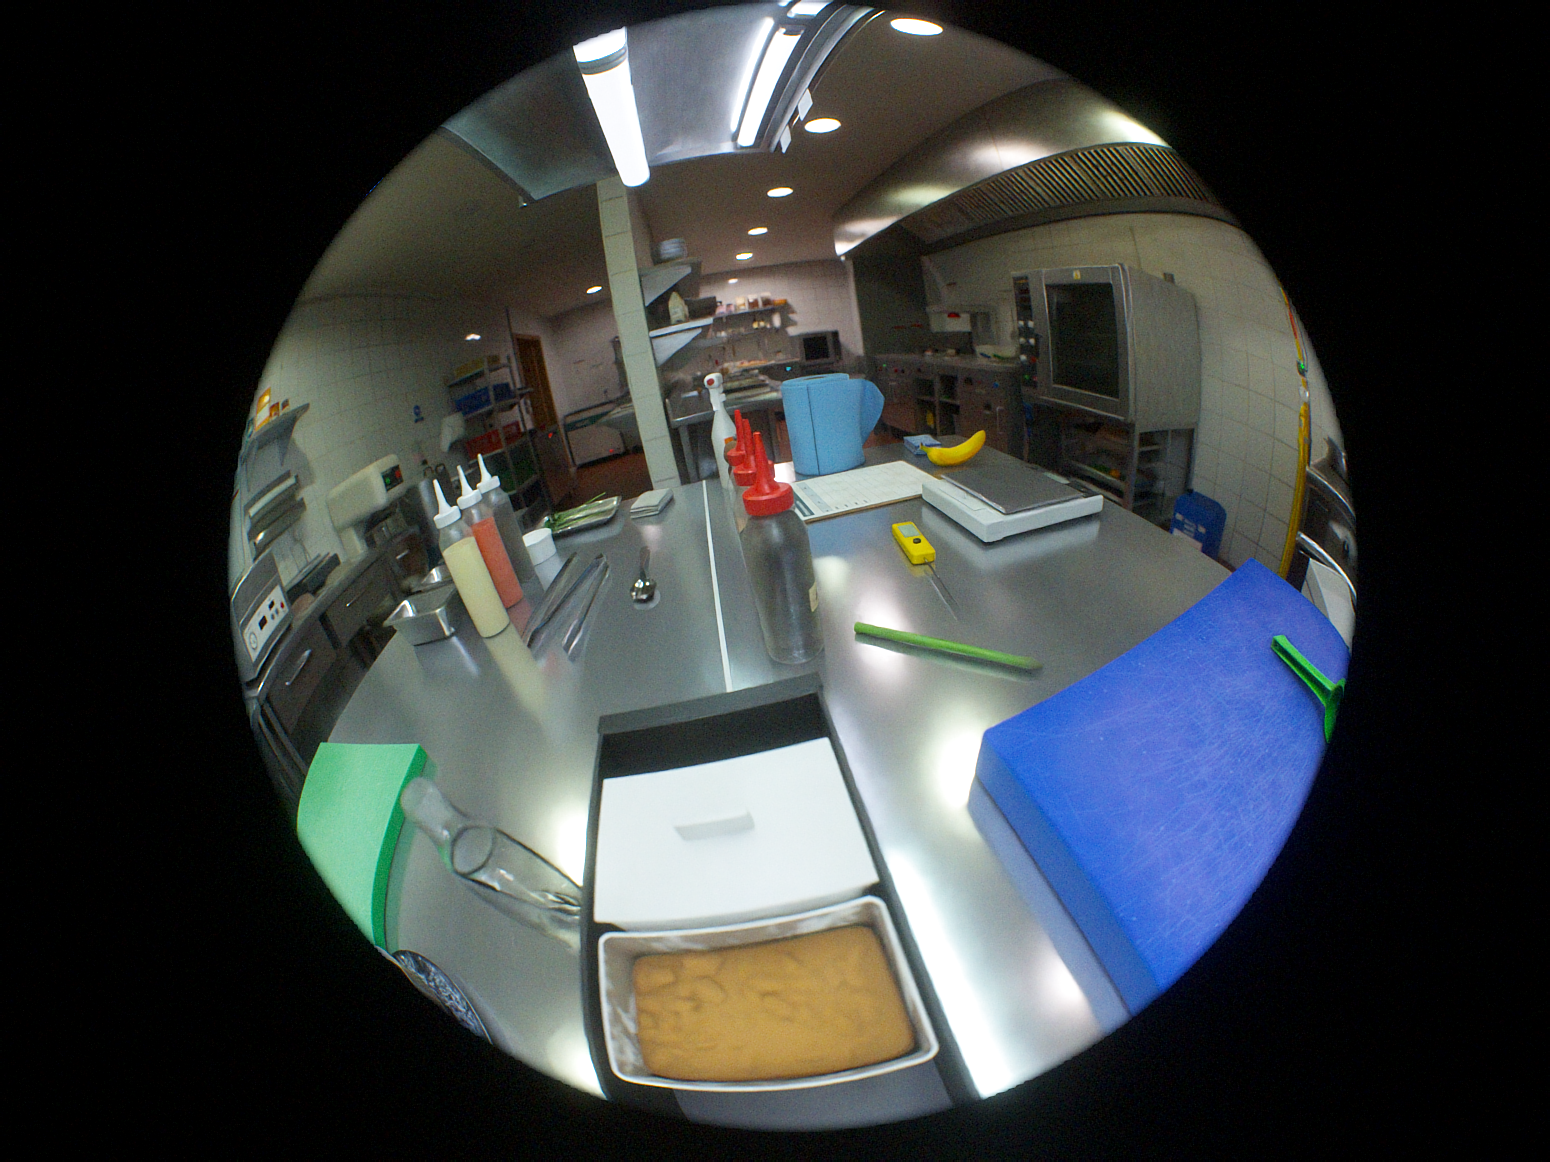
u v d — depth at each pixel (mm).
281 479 880
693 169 1972
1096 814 189
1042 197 1842
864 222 2963
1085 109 574
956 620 462
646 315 1808
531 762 353
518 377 4262
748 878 179
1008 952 163
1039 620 433
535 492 3832
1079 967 132
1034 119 904
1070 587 472
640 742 280
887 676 407
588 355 5936
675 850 196
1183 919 95
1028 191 1892
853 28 197
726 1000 132
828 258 5893
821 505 801
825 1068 91
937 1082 84
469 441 2912
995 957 163
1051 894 189
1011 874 212
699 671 454
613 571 705
